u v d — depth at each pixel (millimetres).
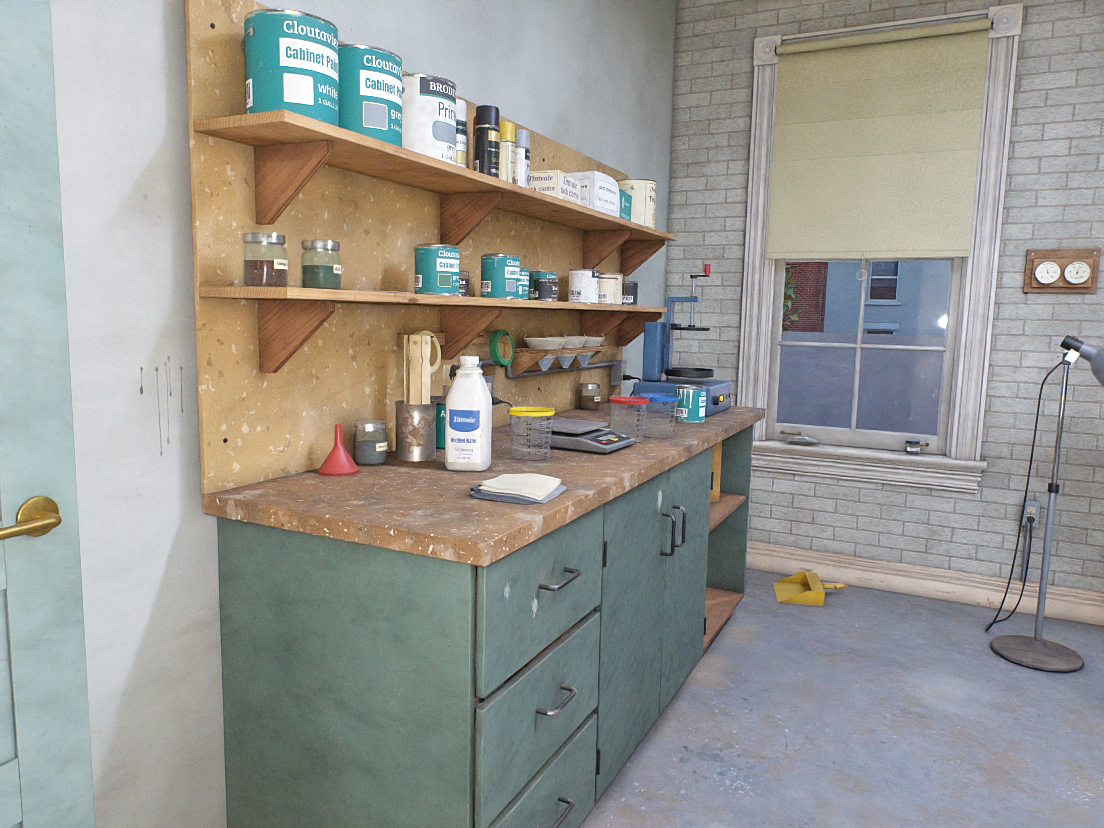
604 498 1684
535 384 2729
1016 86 3291
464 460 1787
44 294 1143
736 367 3936
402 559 1347
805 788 2127
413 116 1778
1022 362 3384
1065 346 2856
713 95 3849
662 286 4013
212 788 1649
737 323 3911
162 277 1453
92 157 1319
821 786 2138
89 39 1299
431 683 1346
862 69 3512
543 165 2659
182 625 1551
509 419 2581
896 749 2331
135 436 1429
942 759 2283
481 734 1329
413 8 2049
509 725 1411
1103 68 3155
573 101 2933
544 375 2786
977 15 3311
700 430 2531
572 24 2877
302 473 1736
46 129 1128
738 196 3845
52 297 1154
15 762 1157
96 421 1360
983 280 3400
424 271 1894
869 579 3732
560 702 1608
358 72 1587
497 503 1504
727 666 2860
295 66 1419
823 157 3618
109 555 1401
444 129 1811
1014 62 3263
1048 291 3303
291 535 1458
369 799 1439
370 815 1442
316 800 1500
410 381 1911
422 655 1349
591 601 1718
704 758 2260
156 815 1530
